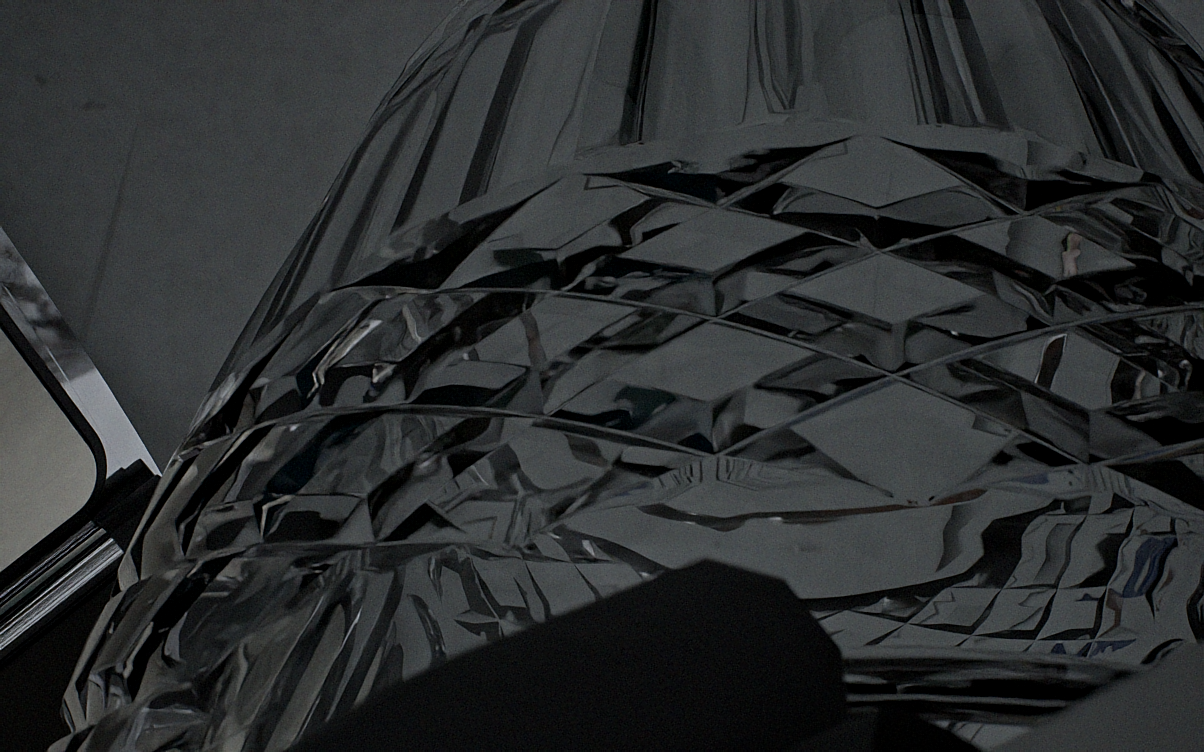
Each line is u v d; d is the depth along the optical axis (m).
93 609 0.222
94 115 0.225
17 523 0.221
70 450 0.222
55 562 0.222
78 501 0.224
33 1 0.220
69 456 0.222
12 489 0.220
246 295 0.238
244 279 0.238
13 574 0.223
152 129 0.229
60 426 0.221
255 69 0.233
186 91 0.230
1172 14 0.298
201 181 0.233
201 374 0.238
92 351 0.231
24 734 0.215
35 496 0.221
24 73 0.221
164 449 0.237
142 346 0.234
